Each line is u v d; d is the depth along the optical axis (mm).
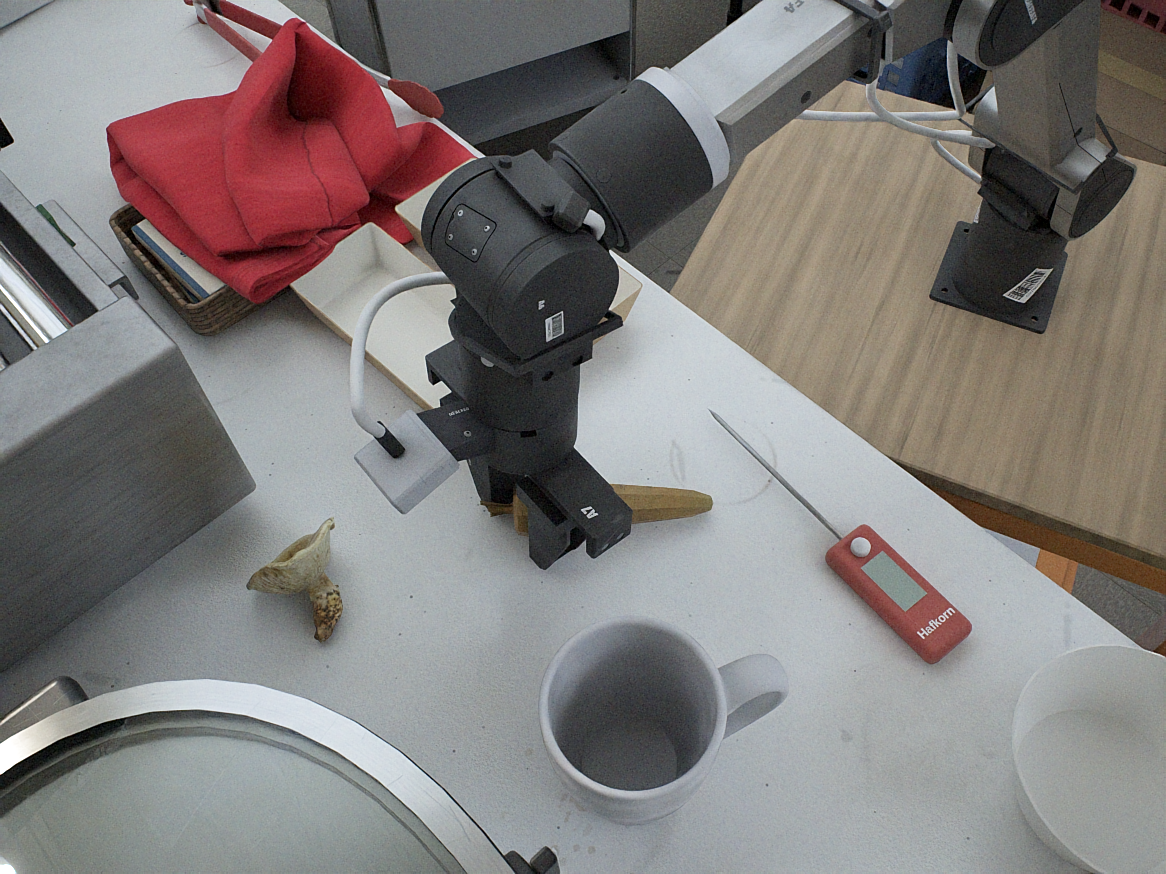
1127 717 549
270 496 645
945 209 877
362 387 461
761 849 525
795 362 791
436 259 451
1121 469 733
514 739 558
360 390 459
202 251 705
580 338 445
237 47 876
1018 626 587
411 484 484
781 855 523
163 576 617
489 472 594
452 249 434
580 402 679
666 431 665
